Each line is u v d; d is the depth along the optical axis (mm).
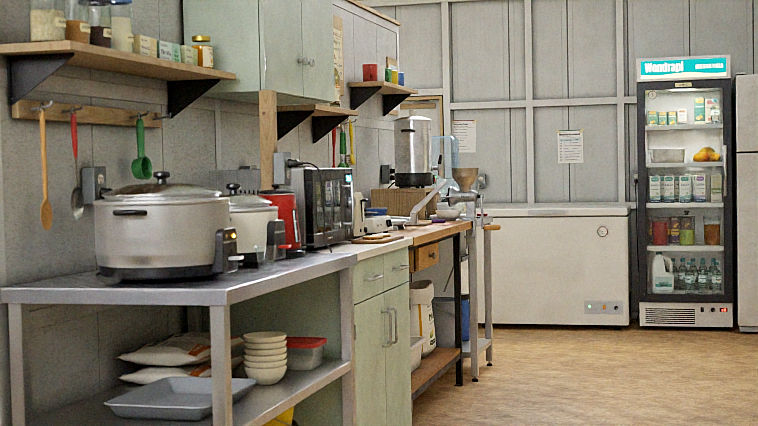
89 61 3139
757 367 6353
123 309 3546
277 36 4018
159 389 3235
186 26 3960
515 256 8000
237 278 2994
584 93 8522
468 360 6784
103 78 3438
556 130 8587
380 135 6598
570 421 5115
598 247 7846
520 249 7989
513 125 8672
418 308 5674
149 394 3172
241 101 4461
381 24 6631
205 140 4171
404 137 6203
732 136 8140
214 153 4250
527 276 7984
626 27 8420
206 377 3293
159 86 3807
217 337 2745
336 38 5736
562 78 8561
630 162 8455
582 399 5589
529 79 8575
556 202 8612
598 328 7991
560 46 8553
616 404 5456
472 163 8768
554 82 8576
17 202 2986
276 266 3344
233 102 4426
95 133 3388
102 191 3302
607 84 8474
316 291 3878
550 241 7931
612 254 7823
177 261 2867
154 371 3418
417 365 5411
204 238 2904
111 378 3467
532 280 7976
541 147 8623
